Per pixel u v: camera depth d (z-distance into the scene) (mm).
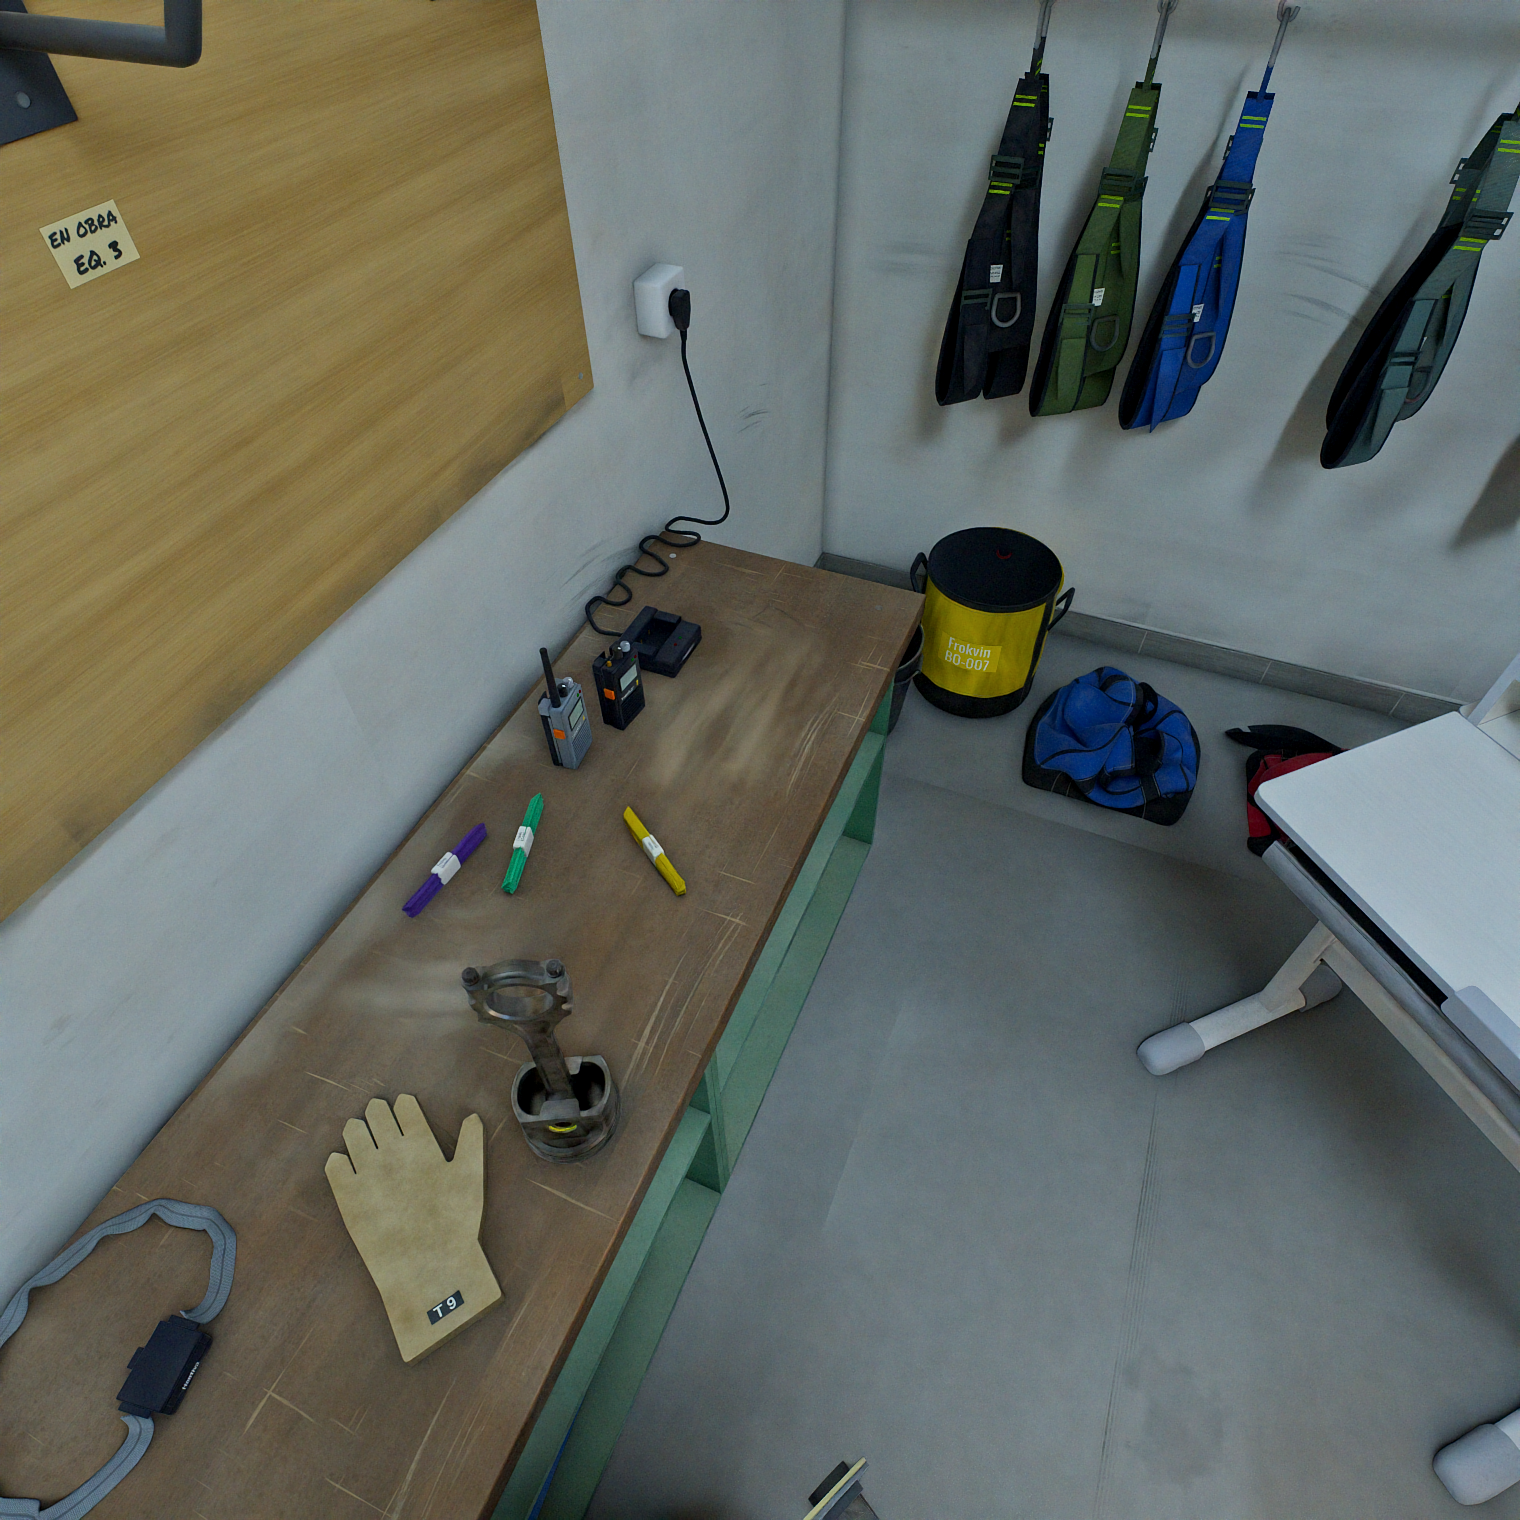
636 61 1199
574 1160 897
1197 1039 1717
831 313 2159
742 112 1496
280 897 1036
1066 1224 1556
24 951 775
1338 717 2314
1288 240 1733
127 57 527
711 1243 1545
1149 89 1483
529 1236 871
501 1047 995
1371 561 2078
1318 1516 1302
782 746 1276
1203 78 1621
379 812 1154
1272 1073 1720
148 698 793
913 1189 1596
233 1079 976
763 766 1252
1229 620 2314
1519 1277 1493
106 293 669
